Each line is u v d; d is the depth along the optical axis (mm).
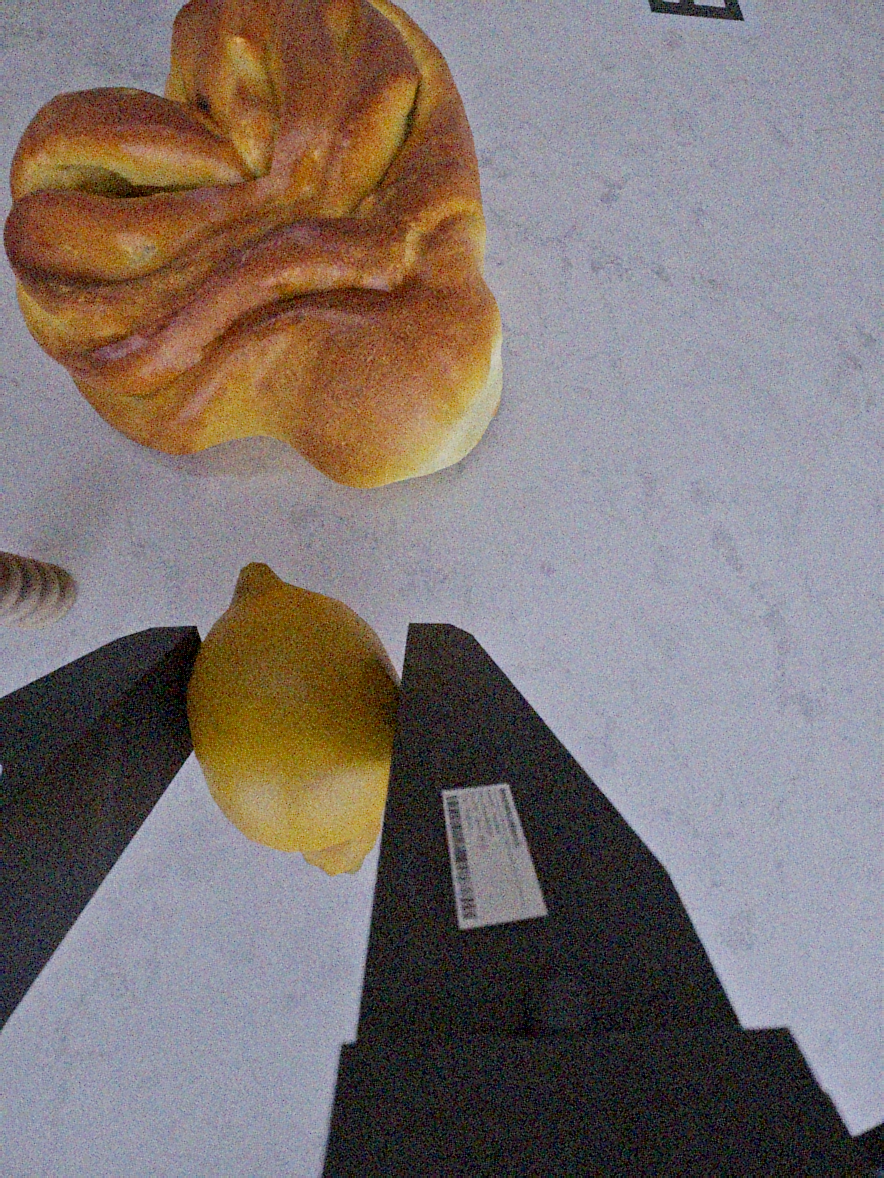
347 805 80
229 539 125
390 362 99
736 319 163
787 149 183
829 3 205
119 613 118
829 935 127
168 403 107
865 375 167
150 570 121
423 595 130
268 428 115
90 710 67
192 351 99
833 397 163
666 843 126
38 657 114
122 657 81
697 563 143
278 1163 102
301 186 99
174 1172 99
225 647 78
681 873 125
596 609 136
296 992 108
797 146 184
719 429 153
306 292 98
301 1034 107
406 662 80
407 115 113
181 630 90
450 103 114
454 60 168
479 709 69
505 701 71
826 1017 123
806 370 163
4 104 140
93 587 118
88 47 148
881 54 203
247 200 97
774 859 129
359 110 97
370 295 96
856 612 148
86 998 102
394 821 50
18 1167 95
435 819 51
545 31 177
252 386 104
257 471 130
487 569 134
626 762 129
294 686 76
